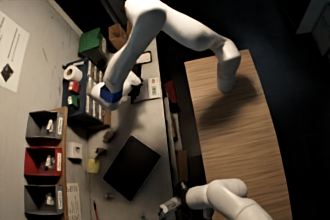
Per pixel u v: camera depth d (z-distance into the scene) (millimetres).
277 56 1906
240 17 2155
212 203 443
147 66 1178
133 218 928
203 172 1749
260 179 853
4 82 612
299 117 1674
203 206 526
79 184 965
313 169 1503
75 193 911
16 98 666
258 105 960
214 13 2255
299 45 1880
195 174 1760
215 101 1021
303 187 1482
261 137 910
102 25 2636
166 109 1423
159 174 970
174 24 559
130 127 1083
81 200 946
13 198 560
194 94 1059
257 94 978
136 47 505
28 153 669
